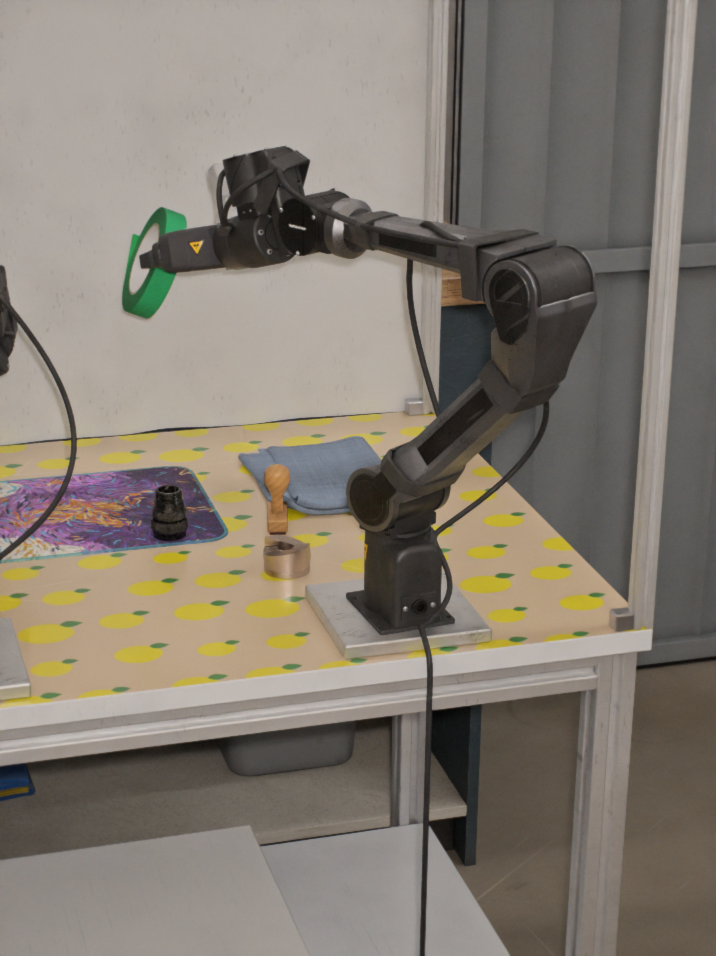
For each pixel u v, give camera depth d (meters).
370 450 2.326
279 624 1.906
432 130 2.360
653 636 3.630
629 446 3.473
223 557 2.057
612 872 2.010
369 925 2.439
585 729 1.968
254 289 2.391
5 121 2.236
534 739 3.375
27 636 1.874
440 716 3.049
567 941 2.070
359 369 2.469
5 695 1.747
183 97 2.288
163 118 2.294
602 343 3.377
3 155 2.249
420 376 2.487
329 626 1.878
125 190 2.305
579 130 3.236
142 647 1.855
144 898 2.263
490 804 3.169
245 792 2.985
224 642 1.867
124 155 2.290
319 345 2.446
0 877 2.301
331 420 2.467
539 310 1.637
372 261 2.423
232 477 2.276
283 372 2.445
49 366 1.847
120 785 3.000
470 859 2.993
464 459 1.799
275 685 1.808
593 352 3.385
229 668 1.816
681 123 1.727
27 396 2.360
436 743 3.083
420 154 2.390
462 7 3.096
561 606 1.952
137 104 2.277
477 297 1.678
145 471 2.286
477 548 2.088
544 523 2.155
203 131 2.306
